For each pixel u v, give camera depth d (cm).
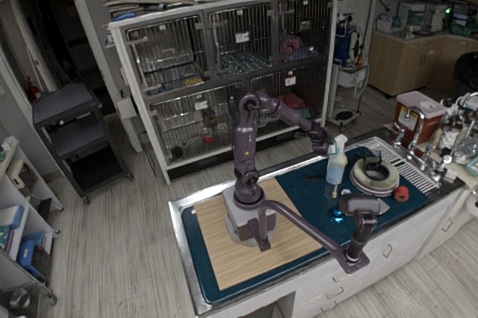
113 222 245.9
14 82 231.9
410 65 344.2
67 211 262.2
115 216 251.7
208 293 95.1
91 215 255.2
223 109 332.6
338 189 128.6
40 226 221.6
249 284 96.4
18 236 178.8
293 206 121.4
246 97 73.0
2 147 199.2
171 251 216.2
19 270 165.9
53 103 227.2
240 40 216.6
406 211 113.8
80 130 258.4
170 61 273.4
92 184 262.8
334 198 124.4
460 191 129.2
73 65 577.5
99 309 180.6
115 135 371.5
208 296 94.2
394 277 179.0
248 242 104.8
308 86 314.2
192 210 127.3
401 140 153.3
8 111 243.2
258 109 77.3
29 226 216.8
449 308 154.5
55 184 298.7
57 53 451.6
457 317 148.2
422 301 162.3
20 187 200.6
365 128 325.3
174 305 180.8
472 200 133.4
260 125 277.8
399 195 115.9
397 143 154.3
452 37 332.2
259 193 99.1
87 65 617.7
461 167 134.2
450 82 372.0
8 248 166.8
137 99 213.6
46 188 247.0
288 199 125.0
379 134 164.8
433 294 164.4
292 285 106.5
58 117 208.0
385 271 164.3
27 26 361.0
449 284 167.3
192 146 287.7
